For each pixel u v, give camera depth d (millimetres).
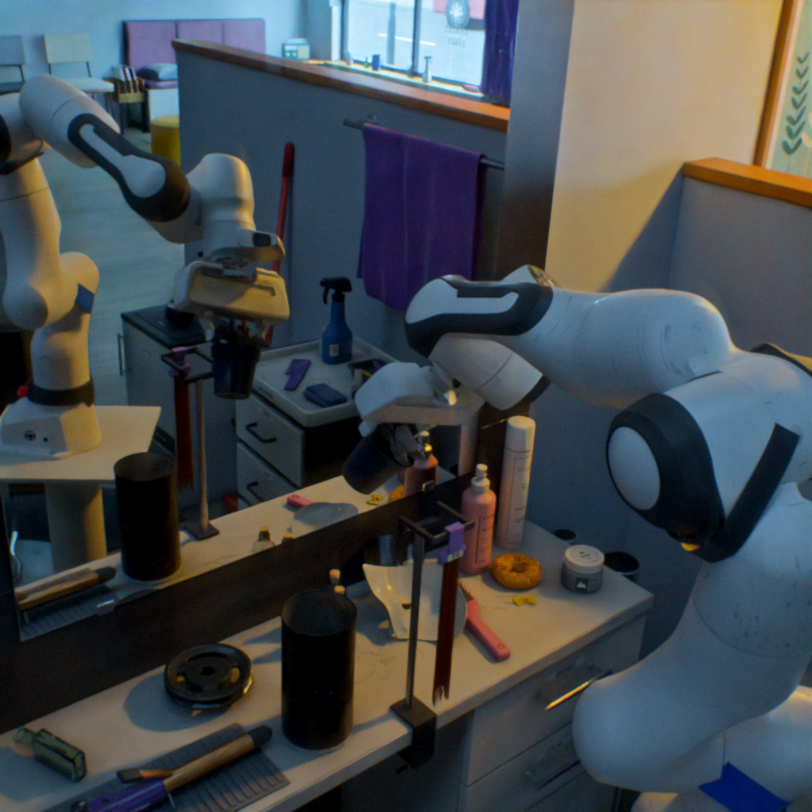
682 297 883
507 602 1762
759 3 1989
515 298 1028
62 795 1333
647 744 947
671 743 935
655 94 1886
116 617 1483
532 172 1709
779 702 893
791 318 1927
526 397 1185
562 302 996
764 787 969
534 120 1668
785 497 825
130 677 1541
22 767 1373
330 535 1709
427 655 1625
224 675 1503
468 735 1609
